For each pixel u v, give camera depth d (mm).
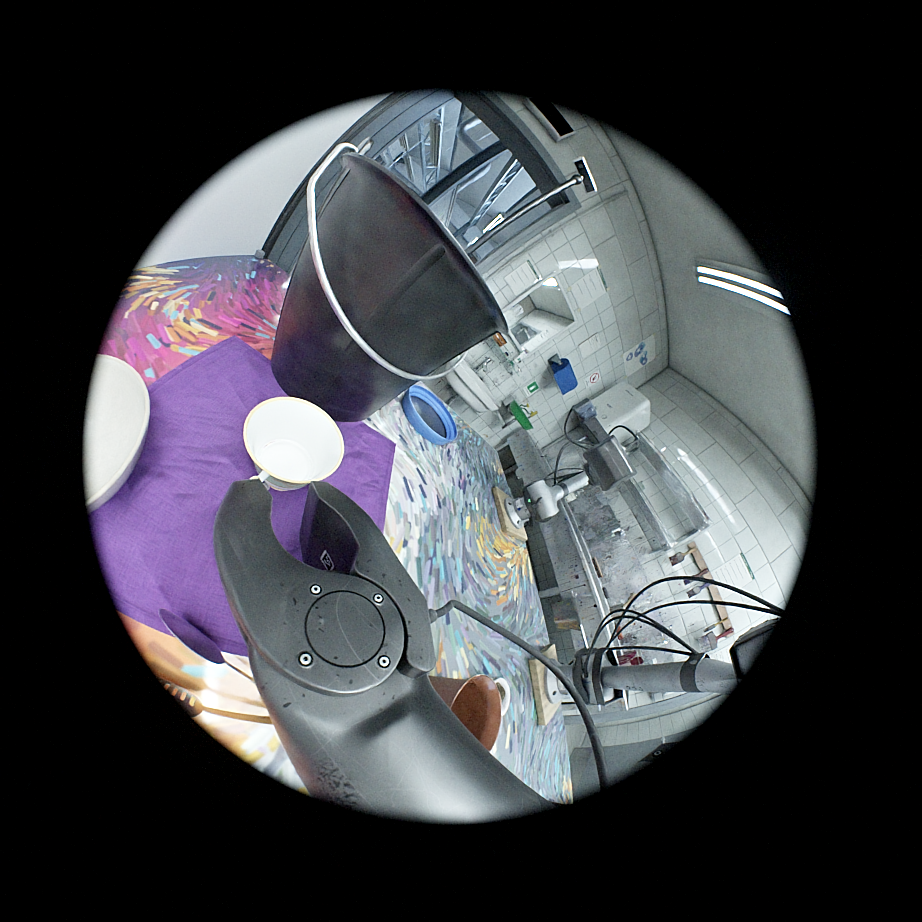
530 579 500
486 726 104
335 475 233
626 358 1390
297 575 54
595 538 1358
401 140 1307
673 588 784
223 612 78
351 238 102
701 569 688
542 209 2630
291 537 155
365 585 67
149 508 61
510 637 99
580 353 1386
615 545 1220
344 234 100
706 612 537
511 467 2389
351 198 81
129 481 50
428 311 157
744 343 465
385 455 326
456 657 206
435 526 331
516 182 2666
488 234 307
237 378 168
